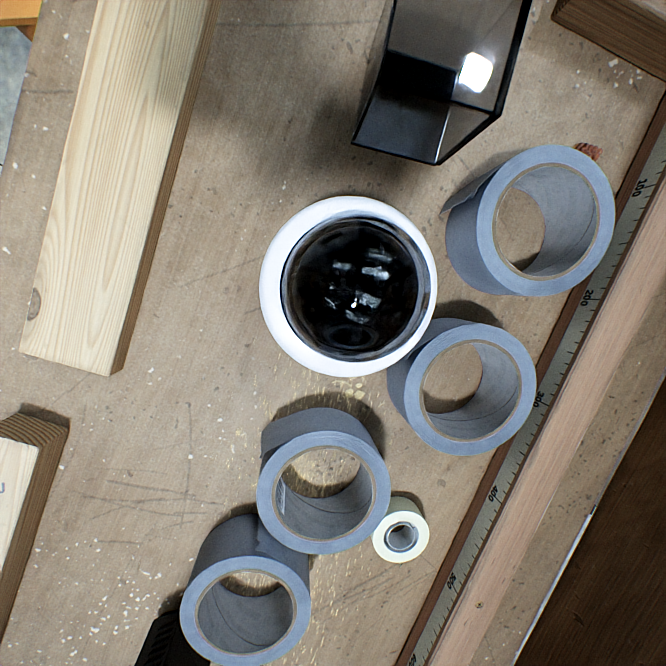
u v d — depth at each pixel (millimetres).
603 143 255
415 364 222
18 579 267
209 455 269
